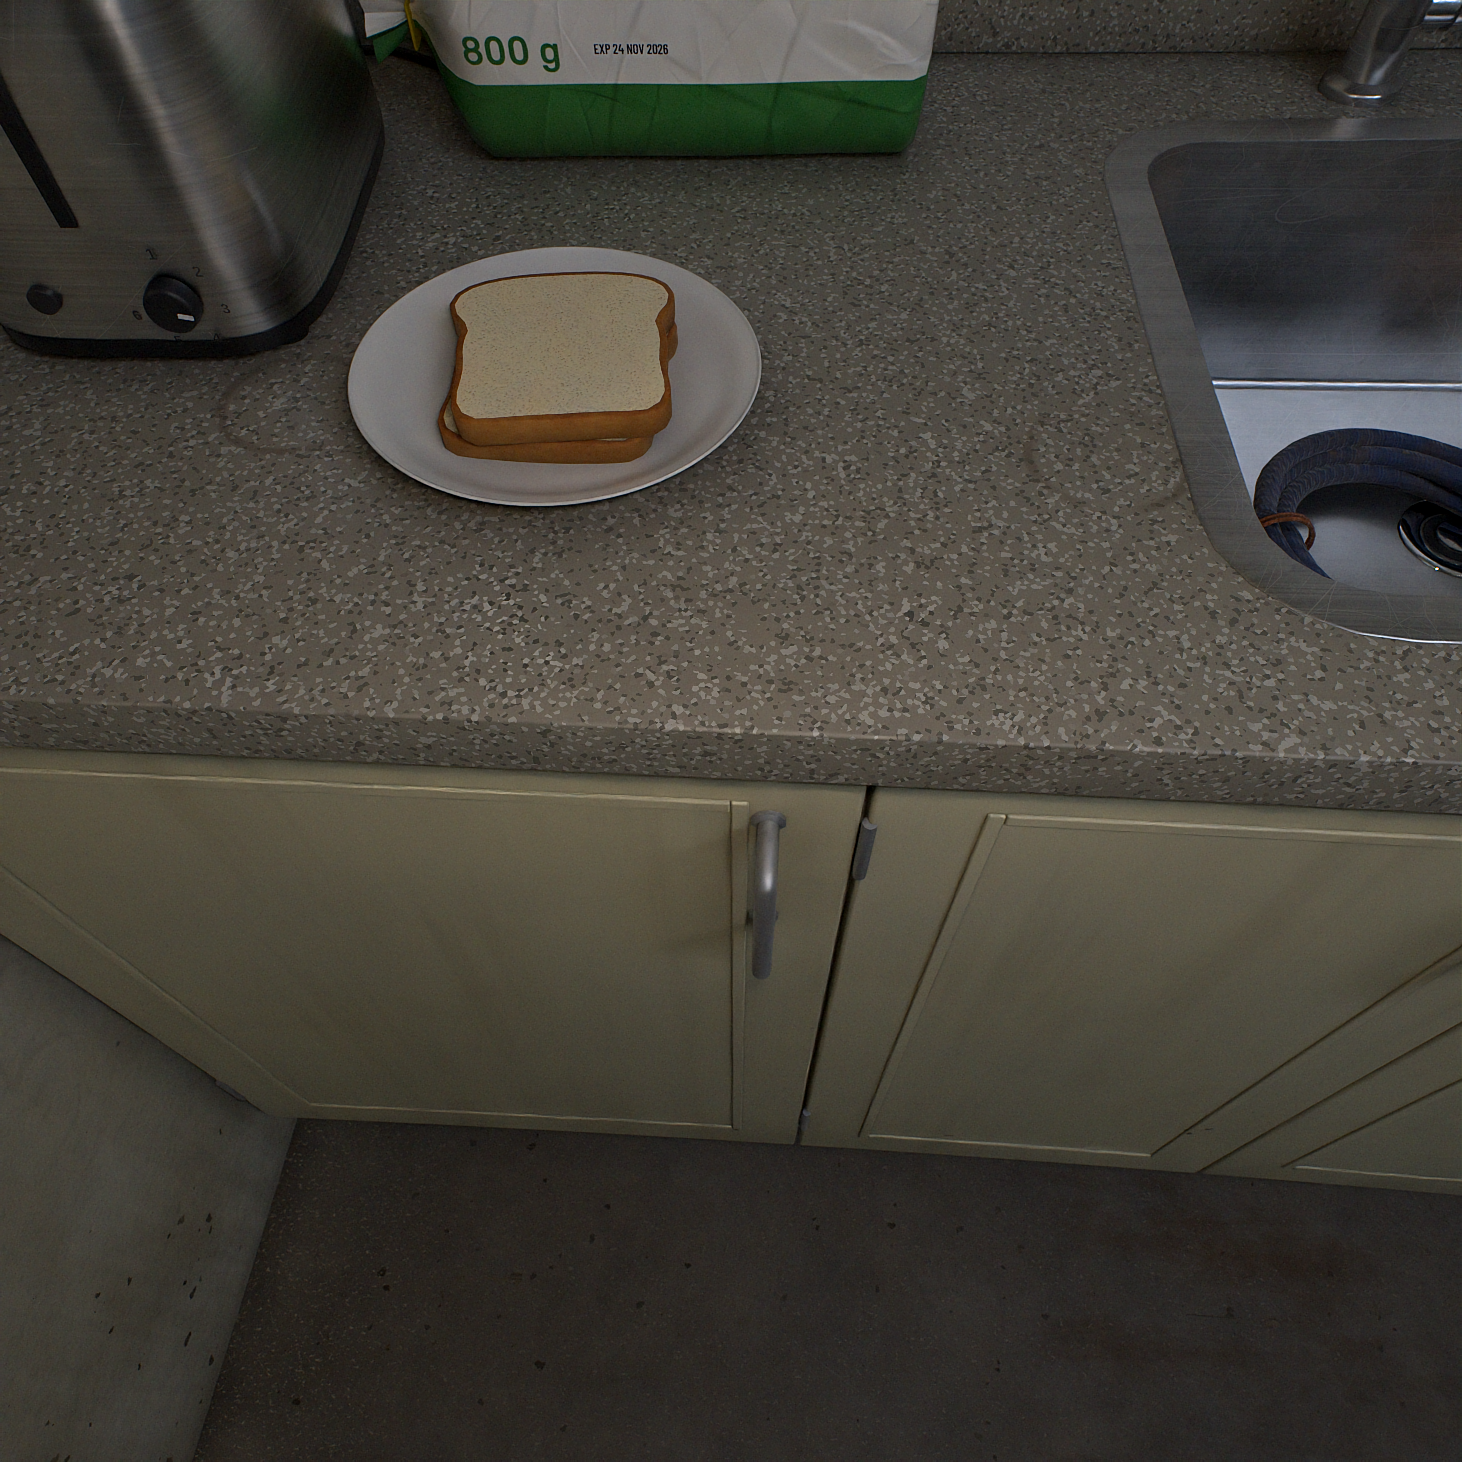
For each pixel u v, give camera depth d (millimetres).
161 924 653
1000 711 399
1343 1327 1064
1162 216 680
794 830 507
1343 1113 831
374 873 575
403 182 628
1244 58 710
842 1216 1120
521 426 454
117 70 419
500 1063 867
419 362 512
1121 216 600
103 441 492
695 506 466
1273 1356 1049
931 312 551
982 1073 811
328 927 643
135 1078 871
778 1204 1127
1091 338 536
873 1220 1118
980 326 543
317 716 403
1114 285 563
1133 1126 906
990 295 559
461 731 406
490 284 511
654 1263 1095
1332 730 393
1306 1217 1121
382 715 400
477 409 456
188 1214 966
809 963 647
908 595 434
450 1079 916
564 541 454
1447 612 425
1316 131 650
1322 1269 1093
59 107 427
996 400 508
